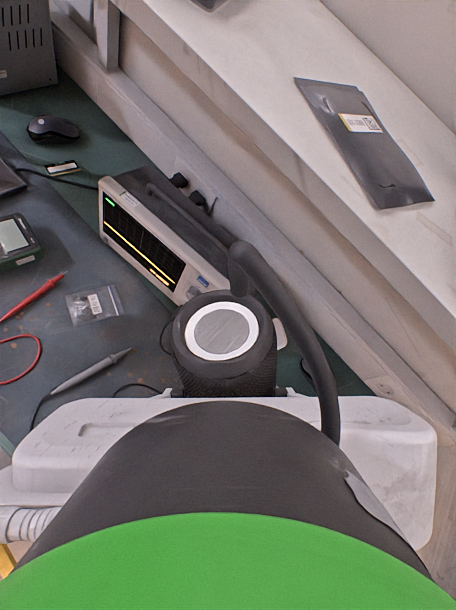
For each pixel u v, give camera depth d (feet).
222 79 0.767
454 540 4.893
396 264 0.761
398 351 2.094
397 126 1.042
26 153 1.973
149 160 2.330
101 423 0.501
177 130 2.142
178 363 0.651
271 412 0.289
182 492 0.164
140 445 0.241
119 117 2.255
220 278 1.530
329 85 0.950
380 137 0.911
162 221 1.546
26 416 1.439
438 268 0.794
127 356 1.714
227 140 1.977
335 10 1.243
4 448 1.370
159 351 1.791
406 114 1.114
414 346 1.983
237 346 0.655
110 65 2.105
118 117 2.263
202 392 0.667
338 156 0.822
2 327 1.543
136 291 1.881
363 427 0.402
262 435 0.235
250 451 0.207
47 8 1.844
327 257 2.018
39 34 1.926
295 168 0.784
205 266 1.525
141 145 2.285
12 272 1.660
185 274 1.612
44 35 1.952
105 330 1.724
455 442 2.019
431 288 0.748
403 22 1.134
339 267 2.003
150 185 1.525
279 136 0.761
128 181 1.577
